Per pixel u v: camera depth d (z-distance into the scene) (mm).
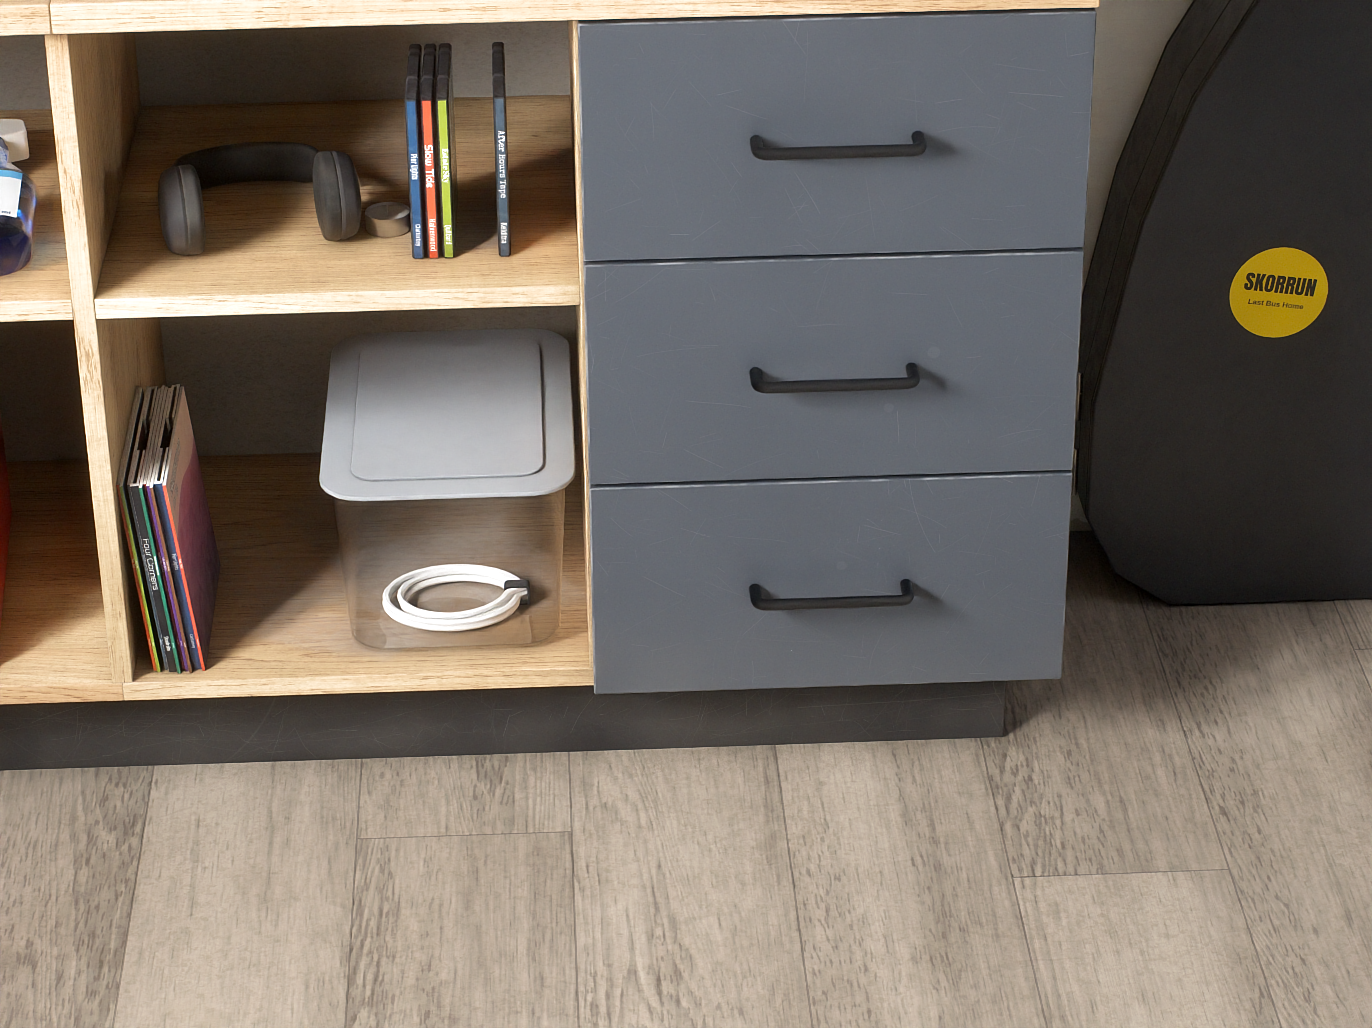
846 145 2674
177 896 2827
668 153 2670
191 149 2997
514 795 2956
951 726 3023
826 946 2758
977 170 2690
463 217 2862
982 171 2690
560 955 2750
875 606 2841
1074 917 2790
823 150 2641
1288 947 2751
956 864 2859
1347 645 3165
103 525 2826
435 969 2735
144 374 3054
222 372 3223
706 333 2747
